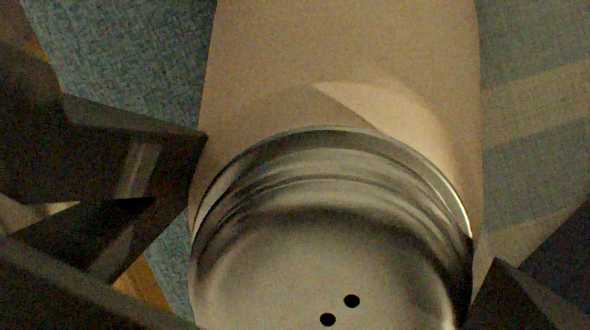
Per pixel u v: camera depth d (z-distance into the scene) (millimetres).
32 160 113
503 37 245
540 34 244
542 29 244
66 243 144
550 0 241
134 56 249
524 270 261
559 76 249
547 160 258
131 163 141
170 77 251
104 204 153
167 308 1006
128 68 250
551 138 256
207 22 245
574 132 255
